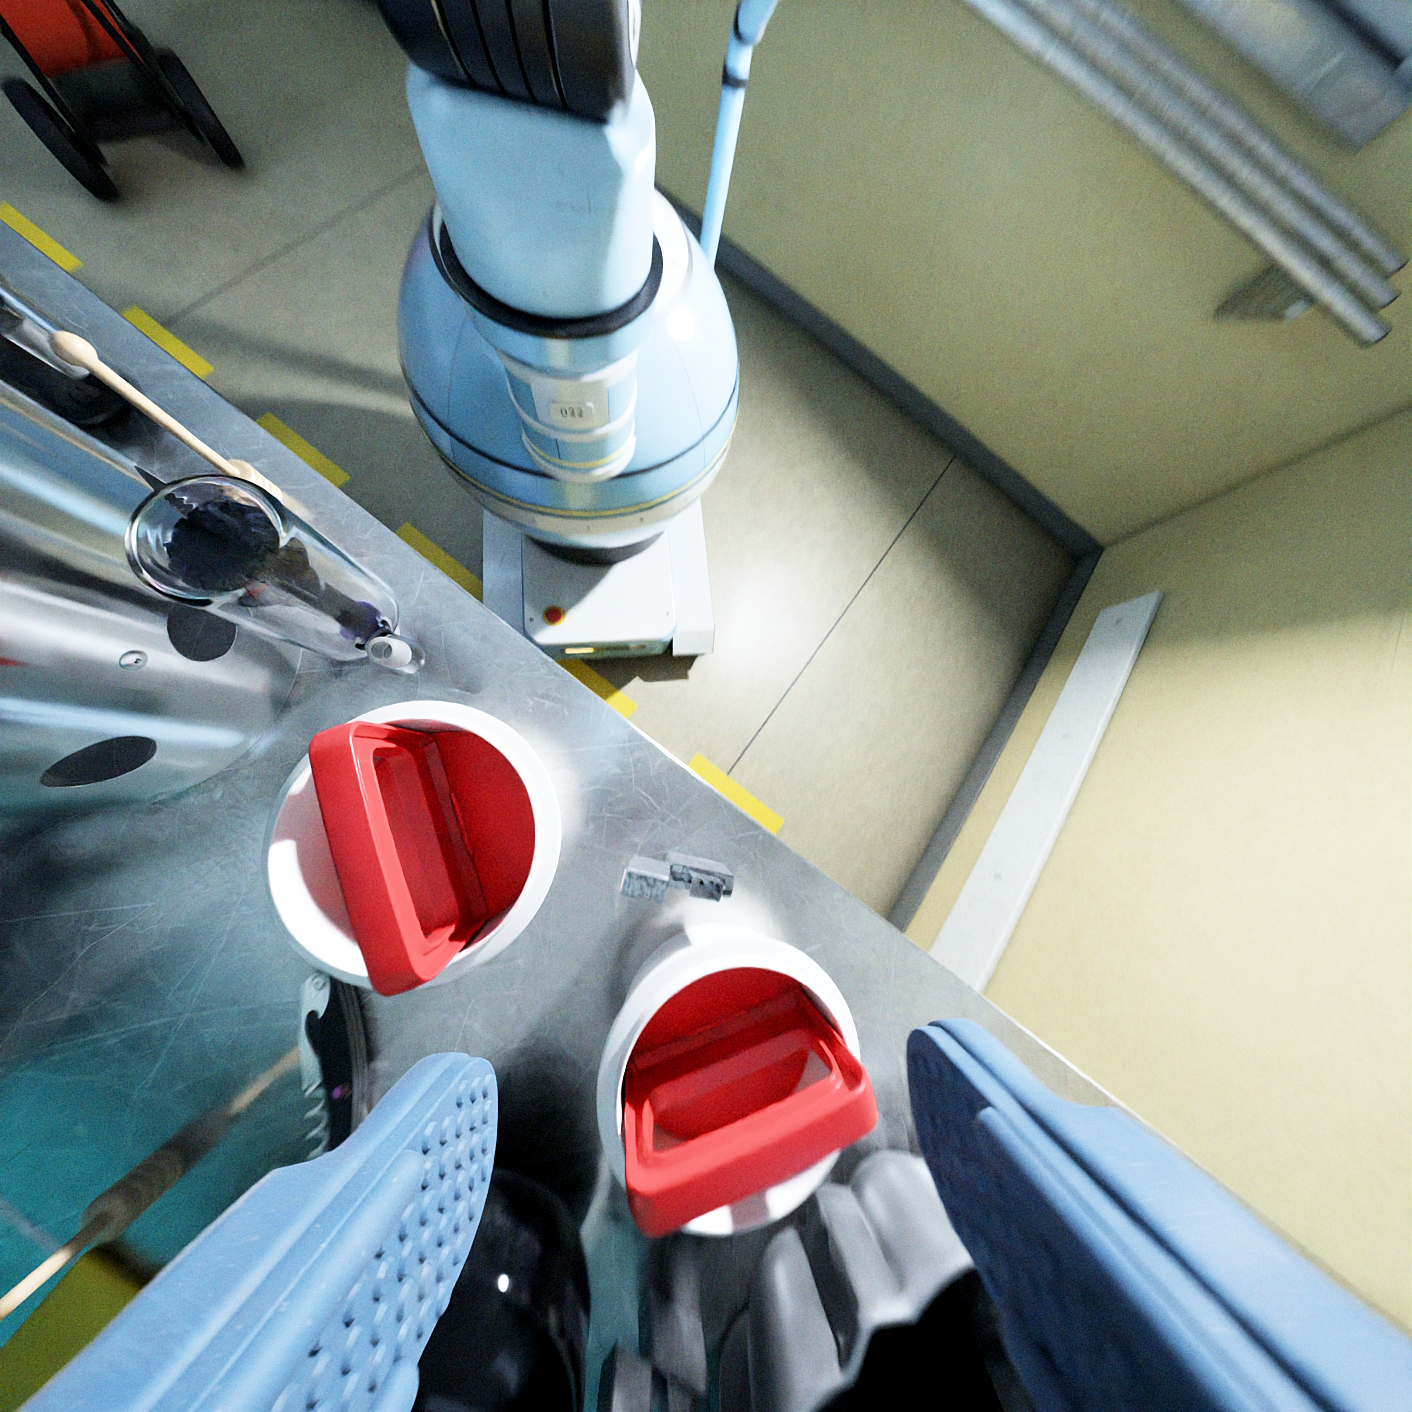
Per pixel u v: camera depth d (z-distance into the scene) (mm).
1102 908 727
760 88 1047
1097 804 861
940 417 1419
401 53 1399
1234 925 571
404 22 205
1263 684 737
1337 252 655
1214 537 1045
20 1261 188
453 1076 63
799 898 283
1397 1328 300
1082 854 820
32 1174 195
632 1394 180
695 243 558
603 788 274
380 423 1154
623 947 260
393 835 235
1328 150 678
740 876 279
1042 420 1250
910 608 1333
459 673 272
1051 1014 686
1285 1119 436
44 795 172
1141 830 757
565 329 337
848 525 1348
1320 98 639
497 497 628
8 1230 190
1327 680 659
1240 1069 485
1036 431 1282
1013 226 977
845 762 1206
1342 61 608
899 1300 169
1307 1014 470
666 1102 208
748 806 1138
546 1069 241
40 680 143
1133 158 804
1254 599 852
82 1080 204
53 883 216
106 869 222
